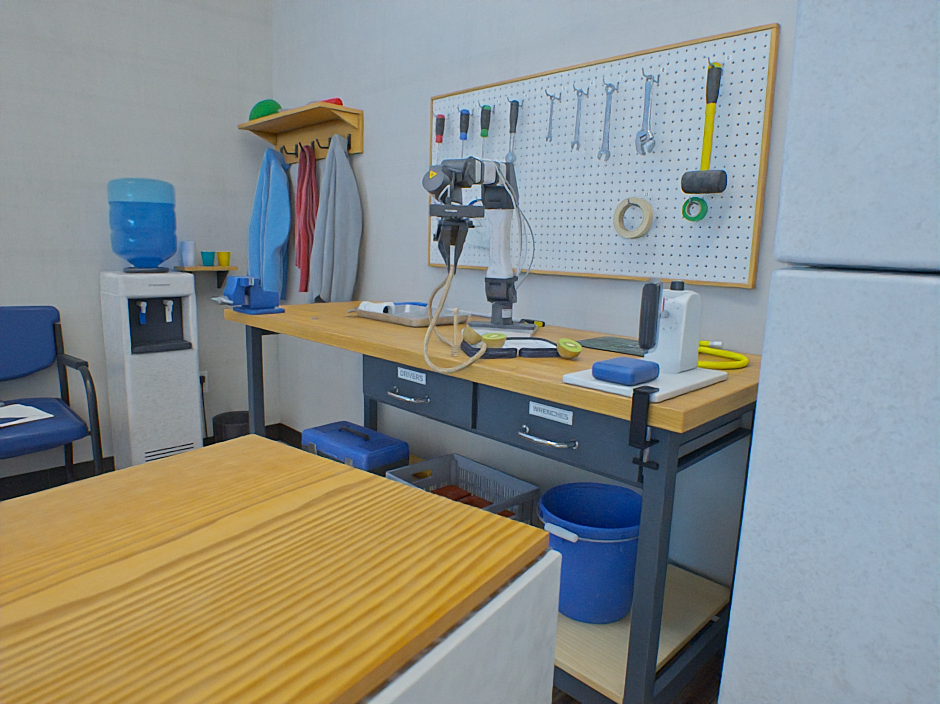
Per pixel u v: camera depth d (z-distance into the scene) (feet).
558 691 5.087
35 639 1.693
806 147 2.641
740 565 3.057
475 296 7.354
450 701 1.876
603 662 4.271
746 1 4.807
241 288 6.717
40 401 7.799
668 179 5.435
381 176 8.410
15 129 7.866
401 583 2.070
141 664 1.618
